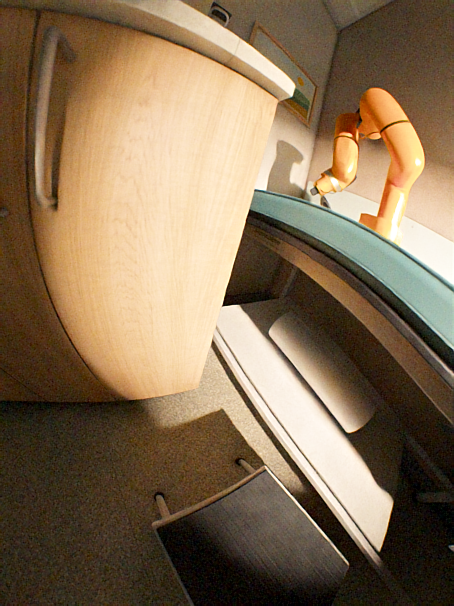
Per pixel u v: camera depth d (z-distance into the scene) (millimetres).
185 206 173
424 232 236
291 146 568
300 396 398
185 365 375
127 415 396
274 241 301
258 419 510
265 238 321
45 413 211
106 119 60
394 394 339
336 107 317
